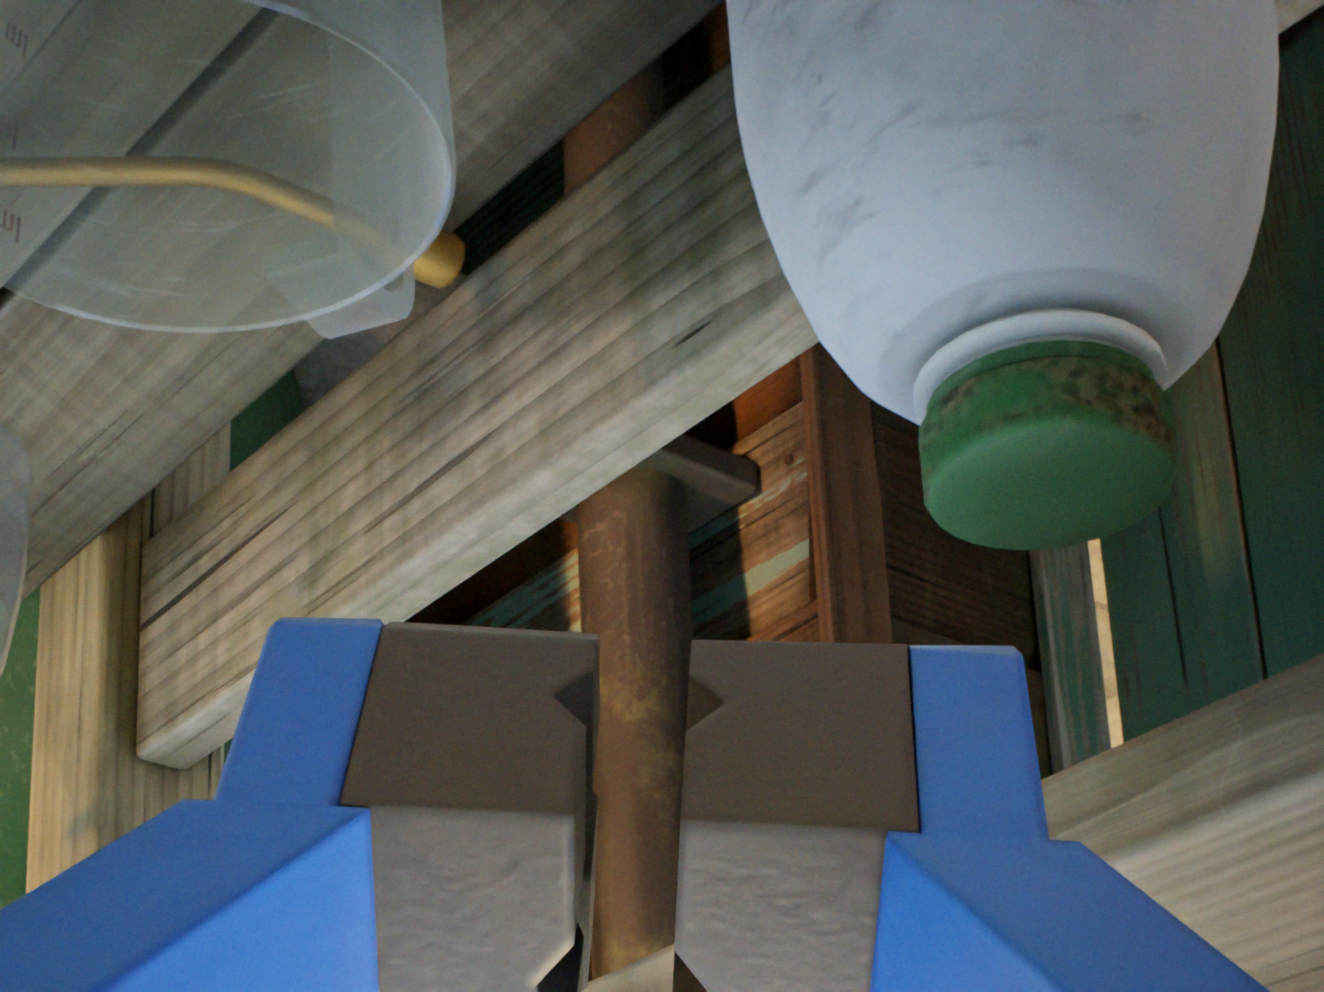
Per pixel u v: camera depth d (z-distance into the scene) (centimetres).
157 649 91.9
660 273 70.4
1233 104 42.5
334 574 82.3
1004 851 9.7
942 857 9.7
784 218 44.9
